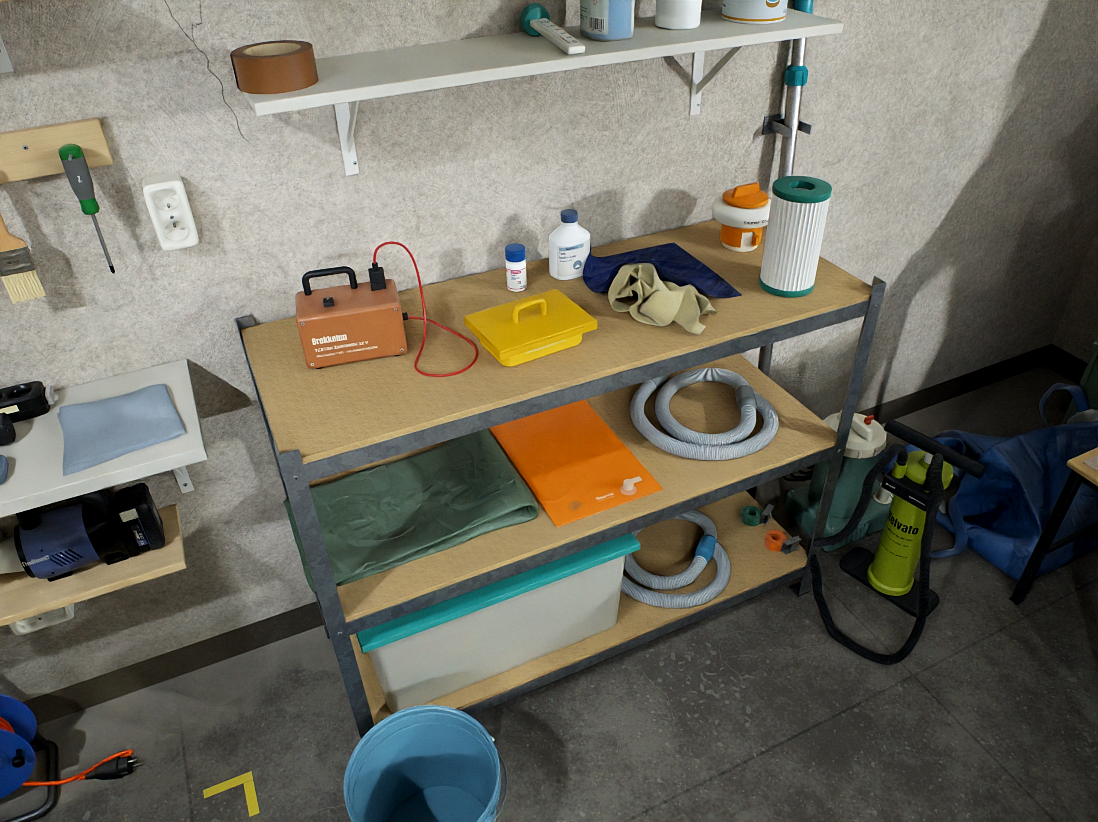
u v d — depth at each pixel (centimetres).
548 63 125.0
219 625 185.9
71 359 139.2
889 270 221.0
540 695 183.0
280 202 140.4
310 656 192.8
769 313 148.1
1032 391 273.0
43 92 116.6
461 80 120.6
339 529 154.7
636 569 192.8
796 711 178.1
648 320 146.4
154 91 122.9
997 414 263.1
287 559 184.1
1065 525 210.5
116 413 132.7
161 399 134.7
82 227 128.7
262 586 185.2
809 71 173.8
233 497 168.9
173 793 165.5
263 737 175.7
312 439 121.0
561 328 135.5
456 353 139.4
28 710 162.0
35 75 115.1
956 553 212.0
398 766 158.0
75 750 173.5
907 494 180.1
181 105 125.6
